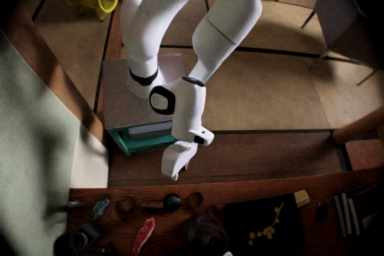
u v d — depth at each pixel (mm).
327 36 1530
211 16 412
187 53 1693
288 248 627
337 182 818
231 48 447
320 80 1768
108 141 1243
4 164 370
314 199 775
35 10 1749
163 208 702
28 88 462
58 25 1682
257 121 1498
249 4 375
